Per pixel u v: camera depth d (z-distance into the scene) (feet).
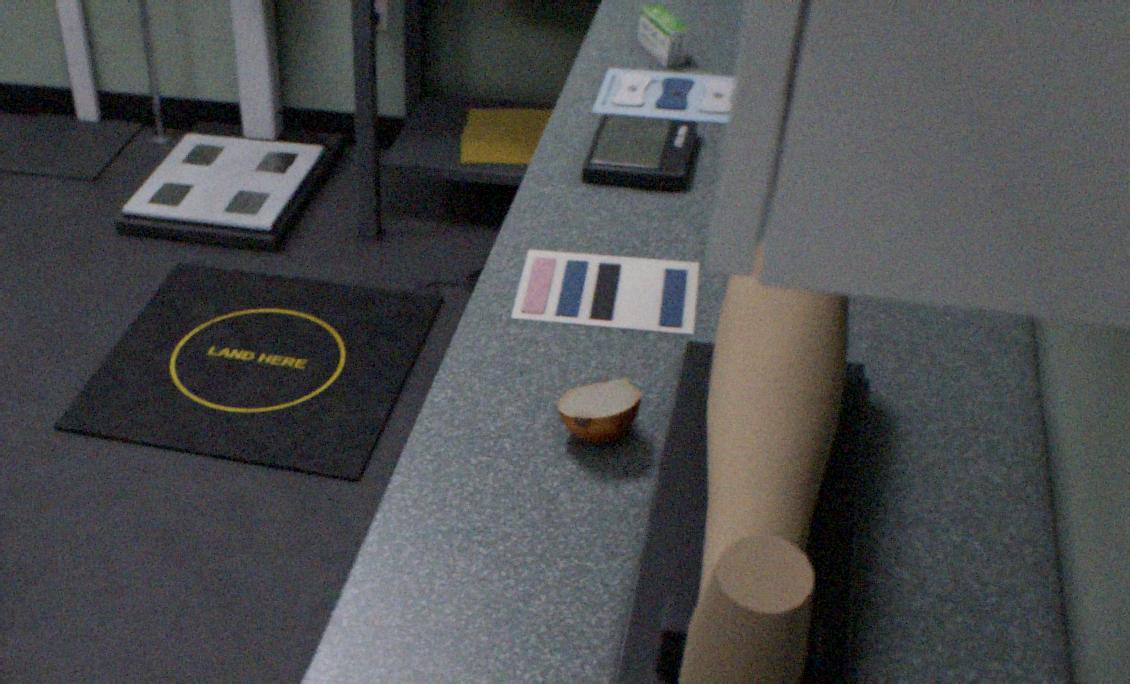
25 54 13.129
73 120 13.318
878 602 3.730
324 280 10.768
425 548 4.031
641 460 4.266
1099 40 1.382
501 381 4.640
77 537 8.627
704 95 6.188
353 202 11.706
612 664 3.631
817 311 3.950
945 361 4.540
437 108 11.585
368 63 10.144
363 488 8.786
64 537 8.636
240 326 10.286
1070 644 3.564
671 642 3.453
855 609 3.717
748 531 3.345
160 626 7.967
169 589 8.200
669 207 5.454
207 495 8.849
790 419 3.615
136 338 10.266
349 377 9.675
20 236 11.685
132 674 7.692
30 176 12.540
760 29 1.496
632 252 5.214
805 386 3.707
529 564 3.946
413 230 11.264
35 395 9.856
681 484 4.086
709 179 5.604
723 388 3.825
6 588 8.314
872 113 1.506
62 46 12.925
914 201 1.554
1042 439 4.200
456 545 4.031
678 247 5.216
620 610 3.780
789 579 2.765
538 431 4.416
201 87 12.692
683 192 5.538
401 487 4.253
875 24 1.445
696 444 4.225
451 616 3.810
